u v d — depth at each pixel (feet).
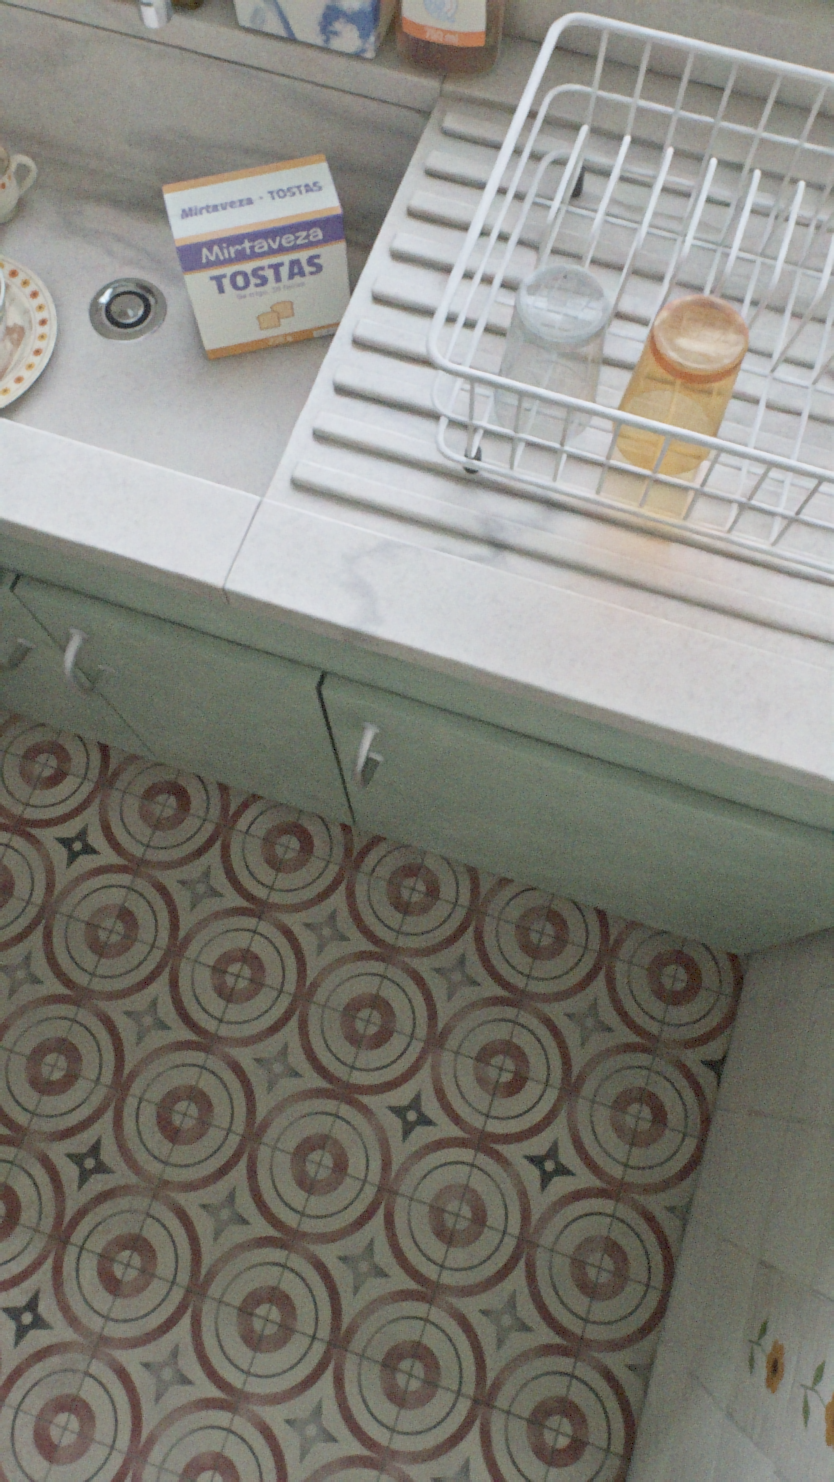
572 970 4.844
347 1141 4.616
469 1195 4.549
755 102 2.691
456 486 2.377
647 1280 4.447
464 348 2.464
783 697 2.190
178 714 3.809
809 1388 2.914
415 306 2.515
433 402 2.129
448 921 4.913
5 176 3.150
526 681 2.202
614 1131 4.629
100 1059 4.722
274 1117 4.647
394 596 2.261
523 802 3.365
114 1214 4.526
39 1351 4.364
